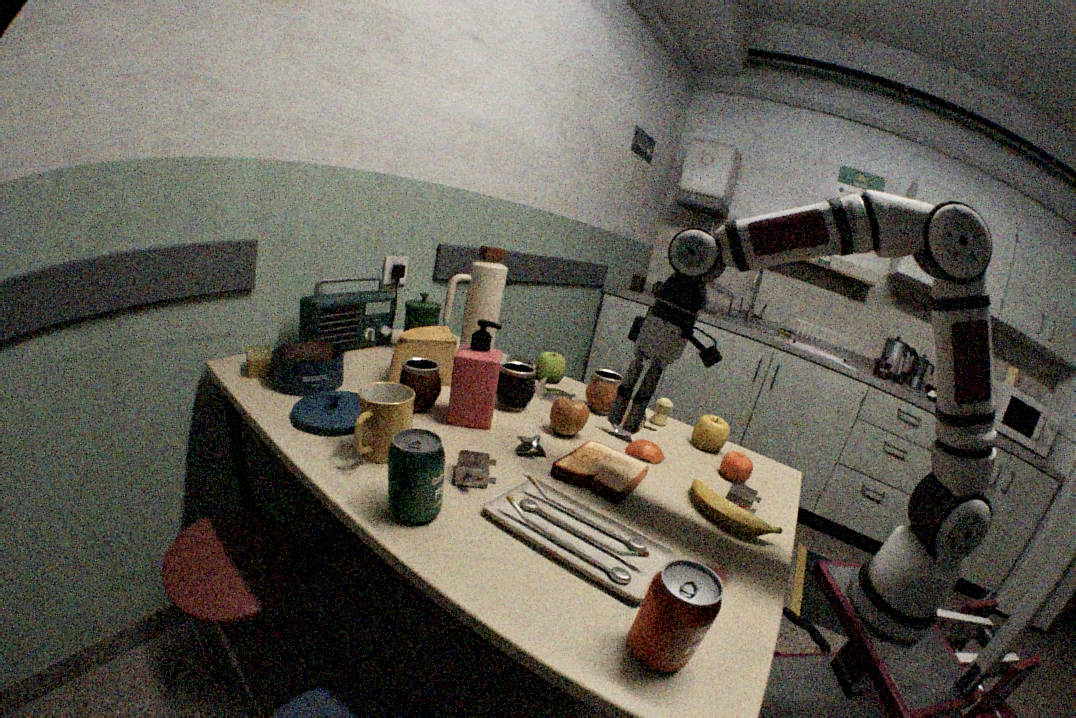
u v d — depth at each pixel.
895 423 1.726
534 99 1.258
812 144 2.006
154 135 0.389
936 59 1.330
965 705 0.370
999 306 1.486
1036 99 0.971
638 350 0.571
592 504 0.596
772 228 0.460
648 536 0.554
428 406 0.739
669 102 2.066
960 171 1.573
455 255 1.296
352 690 0.487
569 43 1.228
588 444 0.725
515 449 0.693
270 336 0.867
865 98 1.723
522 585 0.425
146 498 0.649
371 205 0.966
